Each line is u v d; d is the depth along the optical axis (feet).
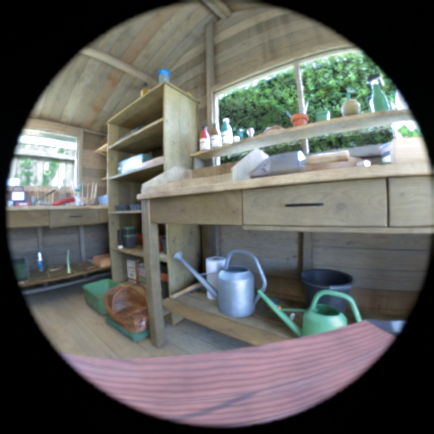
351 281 2.457
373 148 2.788
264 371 0.537
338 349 0.593
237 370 0.548
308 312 2.094
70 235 6.358
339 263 3.272
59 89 4.710
